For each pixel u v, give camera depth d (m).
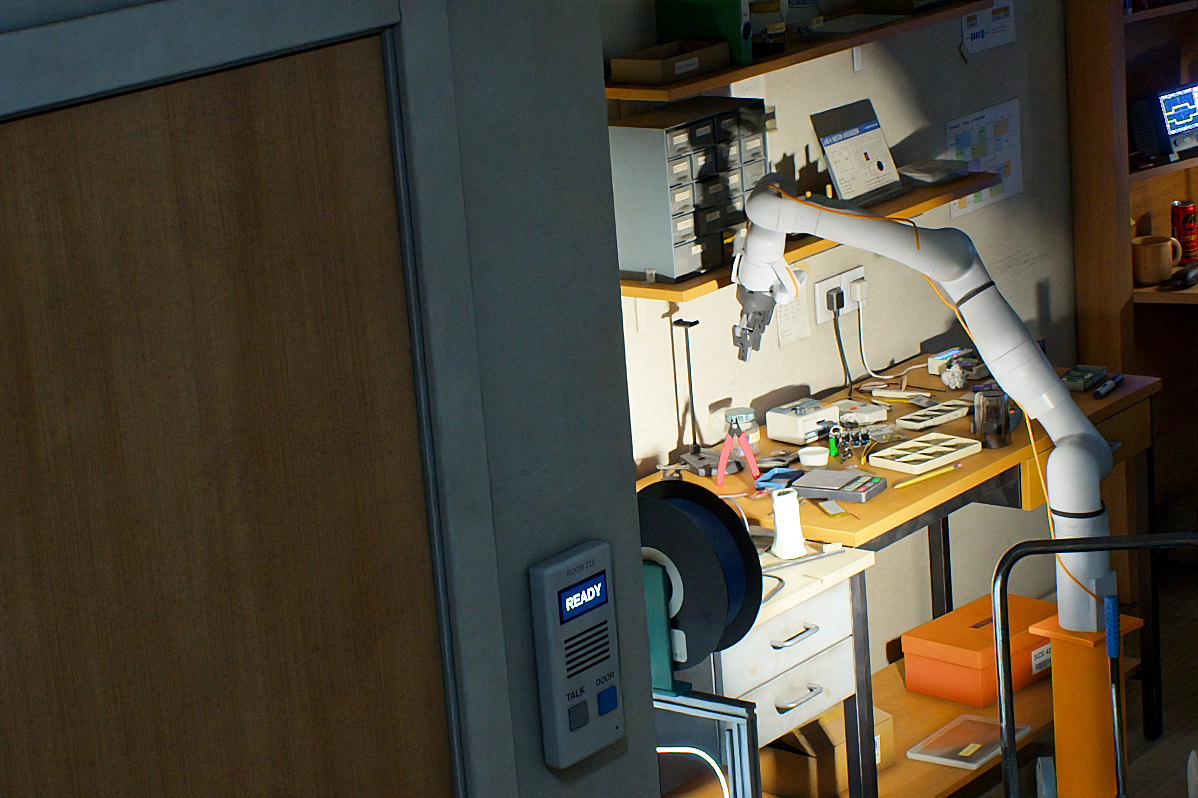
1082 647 5.177
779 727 5.066
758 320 5.366
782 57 5.534
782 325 6.020
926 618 6.559
